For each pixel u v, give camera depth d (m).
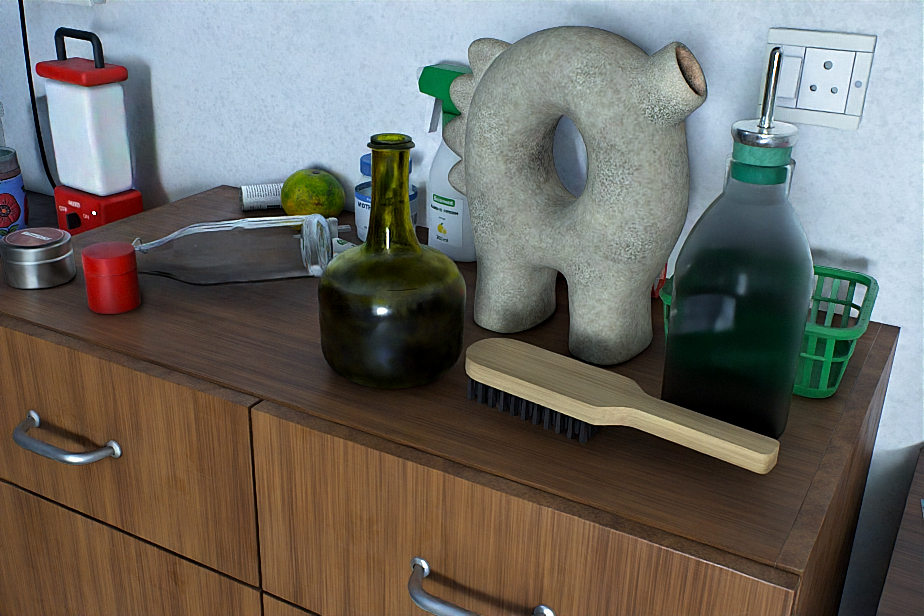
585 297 0.904
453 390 0.869
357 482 0.804
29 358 0.968
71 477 1.003
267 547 0.888
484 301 0.974
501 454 0.775
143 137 1.461
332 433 0.802
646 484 0.742
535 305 0.983
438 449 0.779
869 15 0.937
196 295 1.046
